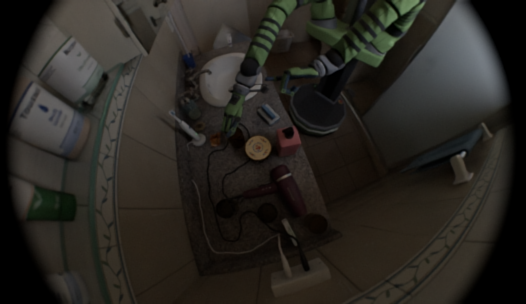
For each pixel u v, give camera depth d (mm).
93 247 85
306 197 565
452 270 70
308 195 567
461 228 114
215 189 599
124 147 299
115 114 280
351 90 1640
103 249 152
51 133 78
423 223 223
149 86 467
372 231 352
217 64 924
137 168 331
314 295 196
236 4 1323
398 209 388
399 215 344
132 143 333
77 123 115
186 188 546
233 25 1578
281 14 394
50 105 72
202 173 628
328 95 1370
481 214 90
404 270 140
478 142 318
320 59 414
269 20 396
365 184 1330
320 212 538
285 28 1942
